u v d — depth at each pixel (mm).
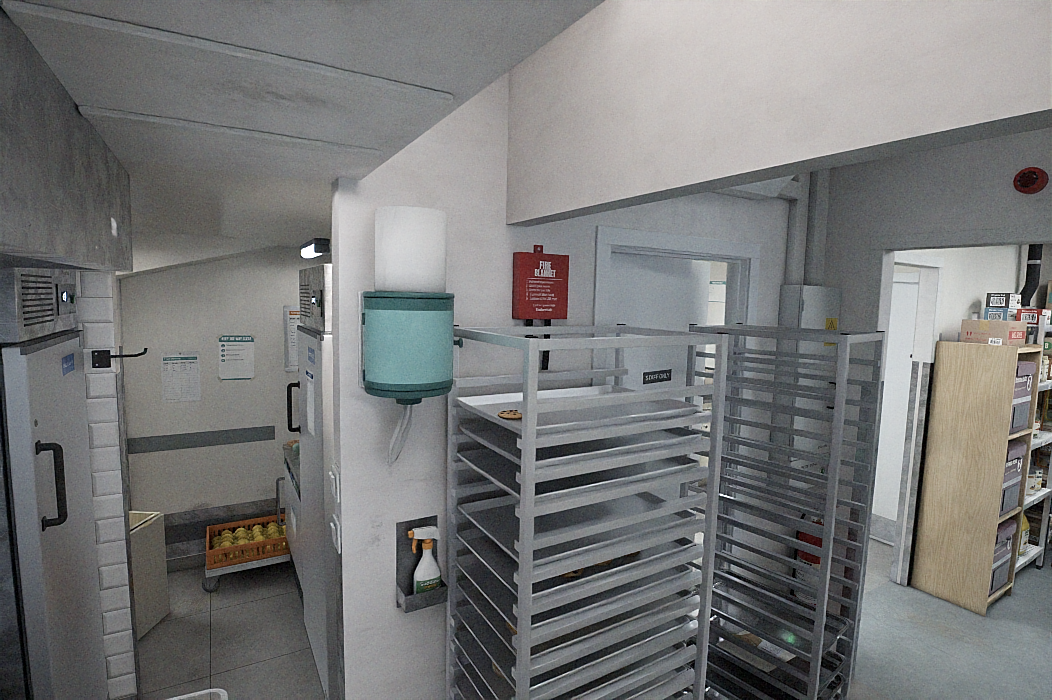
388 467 1528
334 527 1493
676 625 1578
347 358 1440
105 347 2043
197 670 2501
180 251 2879
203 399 3389
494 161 1611
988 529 3057
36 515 1395
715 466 1510
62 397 1668
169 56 676
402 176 1471
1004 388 2981
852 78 746
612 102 1200
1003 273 3794
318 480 2110
